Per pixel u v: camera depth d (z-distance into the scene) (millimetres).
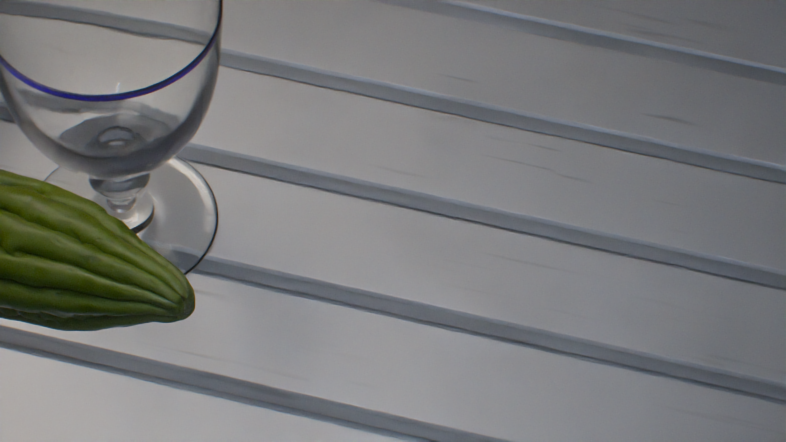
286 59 1084
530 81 1081
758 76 1097
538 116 1069
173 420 963
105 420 962
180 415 964
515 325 998
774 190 1047
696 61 1100
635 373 984
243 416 965
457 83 1078
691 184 1047
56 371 975
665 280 1014
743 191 1046
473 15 1113
